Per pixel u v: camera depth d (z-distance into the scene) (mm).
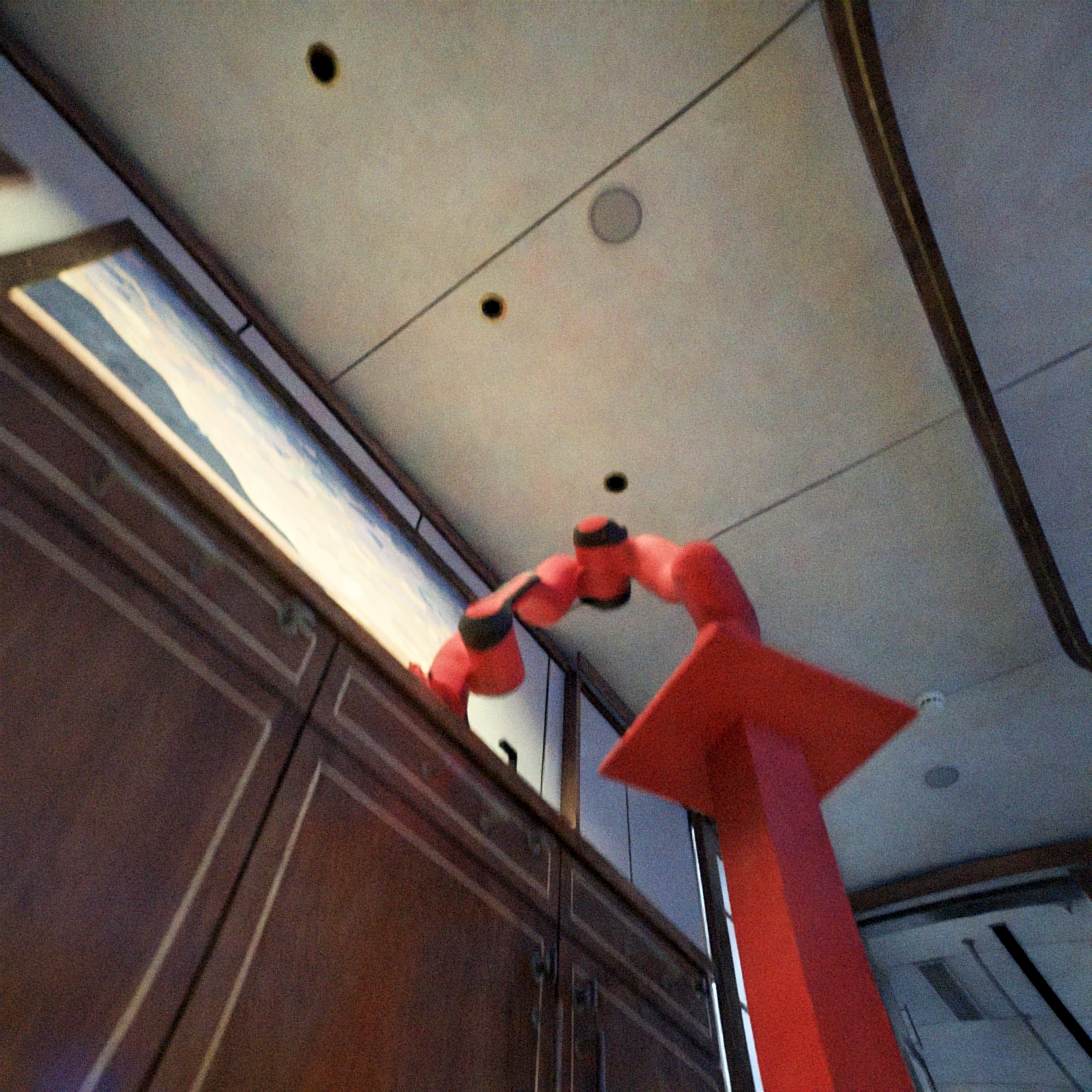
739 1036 2379
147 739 668
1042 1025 4004
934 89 1678
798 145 1740
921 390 2068
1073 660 2518
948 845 3254
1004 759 2918
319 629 931
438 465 2281
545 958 984
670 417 2150
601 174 1813
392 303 2000
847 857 3346
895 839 3252
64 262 1440
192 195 1869
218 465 1560
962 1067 4356
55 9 1707
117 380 1428
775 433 2164
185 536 814
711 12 1611
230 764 730
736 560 2433
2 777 563
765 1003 790
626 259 1904
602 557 1553
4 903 536
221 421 1633
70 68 1754
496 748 2016
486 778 1096
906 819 3167
